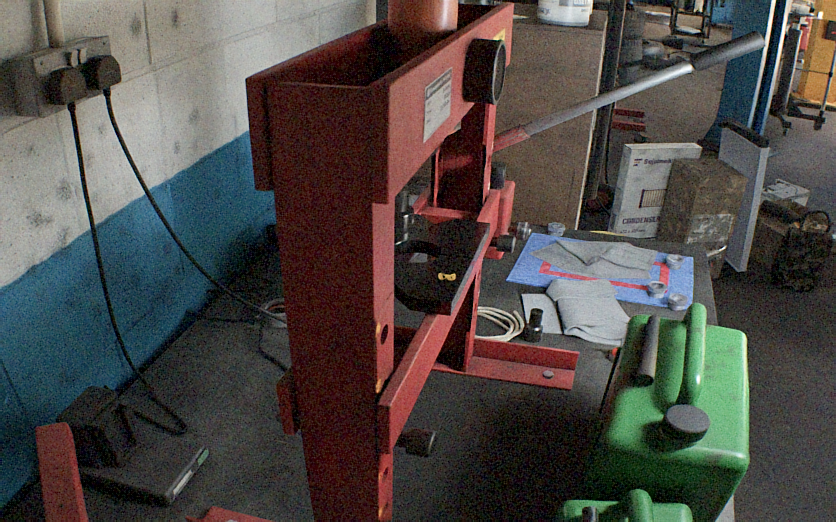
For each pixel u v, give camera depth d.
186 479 0.894
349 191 0.476
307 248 0.513
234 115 1.326
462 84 0.626
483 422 1.039
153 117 1.073
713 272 2.945
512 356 1.161
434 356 0.734
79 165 0.849
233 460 0.952
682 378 0.741
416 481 0.926
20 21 0.745
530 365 1.160
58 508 0.447
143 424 1.010
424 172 1.705
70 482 0.472
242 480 0.917
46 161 0.858
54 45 0.785
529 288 1.399
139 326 1.148
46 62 0.752
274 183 0.488
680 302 1.305
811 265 2.772
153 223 1.138
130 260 1.093
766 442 2.013
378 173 0.457
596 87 1.478
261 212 1.537
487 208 0.943
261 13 1.328
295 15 1.476
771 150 4.602
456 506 0.885
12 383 0.860
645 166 2.886
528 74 1.500
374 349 0.554
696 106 5.645
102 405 0.875
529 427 1.029
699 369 0.738
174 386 1.097
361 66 0.613
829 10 5.460
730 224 2.803
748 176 2.741
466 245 0.804
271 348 1.201
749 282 2.937
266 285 1.380
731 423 0.716
